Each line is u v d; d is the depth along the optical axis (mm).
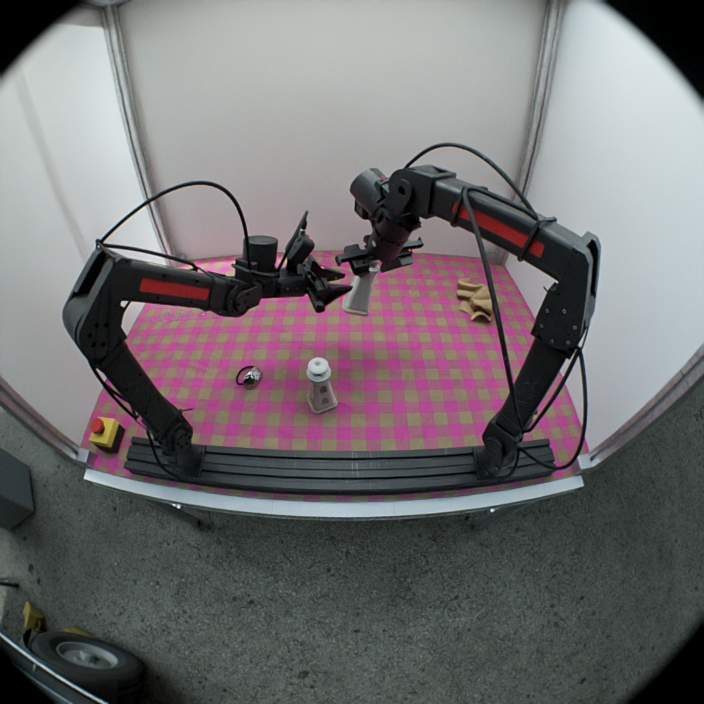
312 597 1025
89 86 399
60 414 542
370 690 739
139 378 369
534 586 967
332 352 798
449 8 402
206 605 962
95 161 547
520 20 382
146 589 960
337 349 805
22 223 366
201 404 701
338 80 620
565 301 258
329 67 586
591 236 246
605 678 545
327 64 578
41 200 403
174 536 1151
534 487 561
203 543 1147
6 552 846
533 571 1015
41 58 229
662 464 1214
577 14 277
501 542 1131
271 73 591
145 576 1001
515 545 1112
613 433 480
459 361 778
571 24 311
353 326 856
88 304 255
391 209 394
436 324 861
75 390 607
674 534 909
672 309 339
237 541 1168
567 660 675
